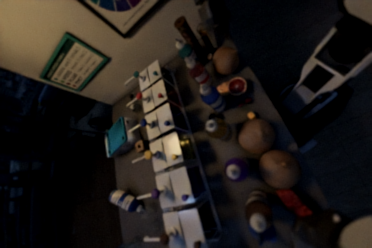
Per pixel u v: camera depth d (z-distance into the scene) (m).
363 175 0.829
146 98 0.614
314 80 0.553
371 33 0.295
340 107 0.874
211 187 0.515
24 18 0.405
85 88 0.795
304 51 1.212
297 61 1.227
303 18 1.272
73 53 0.582
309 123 0.954
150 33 0.621
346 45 0.371
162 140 0.510
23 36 0.451
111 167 1.935
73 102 2.956
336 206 0.870
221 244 0.448
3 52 0.464
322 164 0.976
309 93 0.590
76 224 1.288
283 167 0.336
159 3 0.510
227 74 0.561
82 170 1.586
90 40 0.563
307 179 0.376
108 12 0.488
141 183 0.699
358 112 0.922
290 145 0.419
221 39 0.649
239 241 0.424
